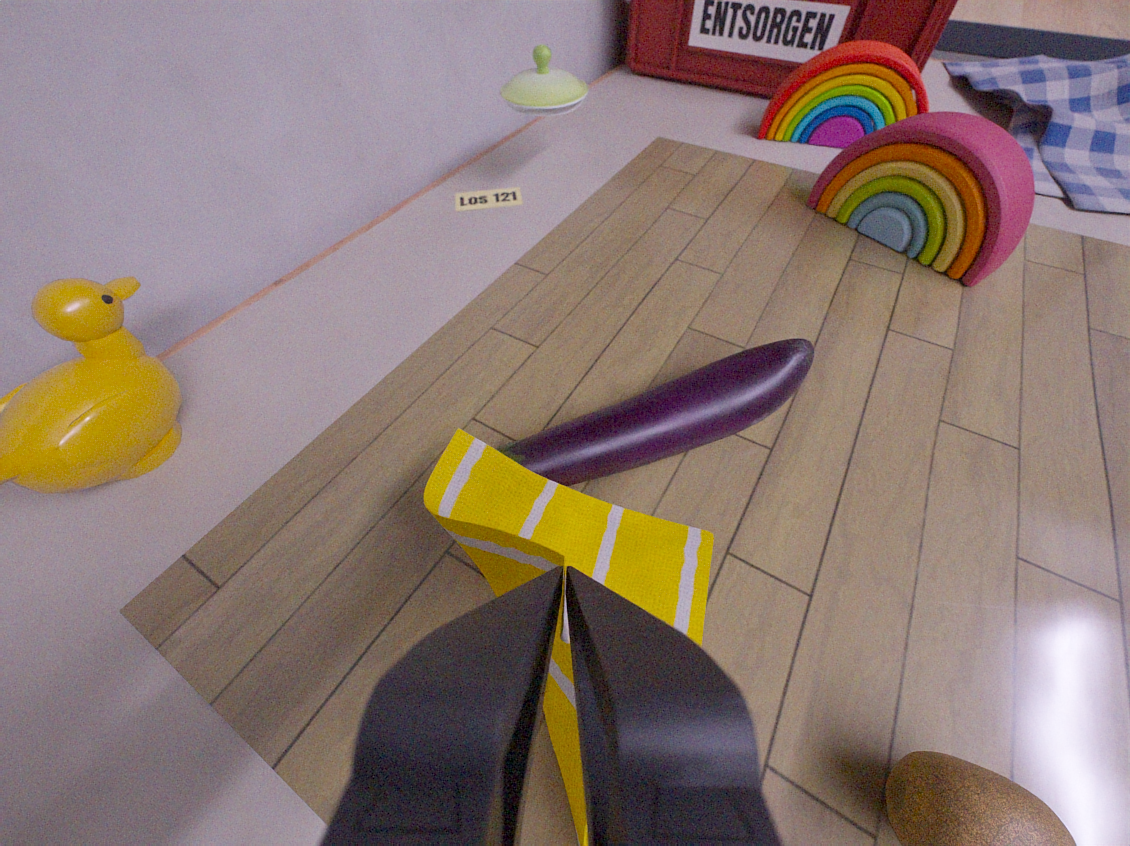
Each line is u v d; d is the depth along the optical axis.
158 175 0.316
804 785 0.186
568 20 0.607
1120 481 0.267
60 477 0.237
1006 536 0.248
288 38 0.348
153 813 0.184
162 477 0.278
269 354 0.340
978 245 0.357
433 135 0.498
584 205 0.461
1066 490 0.264
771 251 0.410
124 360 0.262
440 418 0.301
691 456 0.281
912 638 0.218
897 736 0.195
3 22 0.238
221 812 0.184
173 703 0.207
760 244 0.416
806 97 0.506
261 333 0.354
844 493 0.264
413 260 0.410
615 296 0.374
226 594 0.234
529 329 0.351
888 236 0.405
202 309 0.374
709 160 0.517
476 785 0.058
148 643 0.222
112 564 0.245
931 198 0.367
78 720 0.203
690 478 0.272
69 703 0.207
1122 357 0.327
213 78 0.320
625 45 0.750
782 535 0.250
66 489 0.246
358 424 0.298
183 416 0.306
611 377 0.321
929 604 0.227
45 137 0.266
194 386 0.322
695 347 0.338
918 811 0.156
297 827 0.181
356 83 0.405
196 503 0.267
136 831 0.181
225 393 0.318
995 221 0.340
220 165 0.344
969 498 0.262
